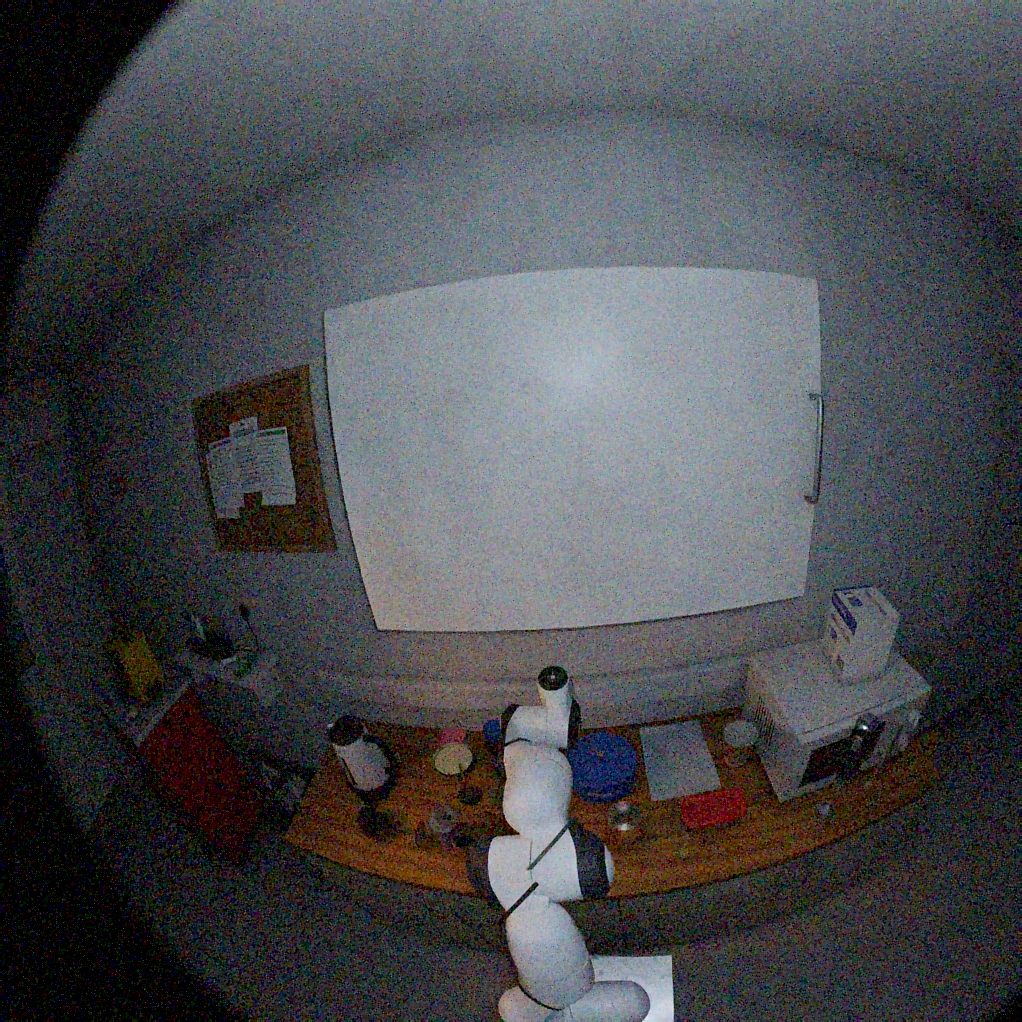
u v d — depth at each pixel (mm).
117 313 586
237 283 729
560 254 844
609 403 634
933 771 738
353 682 1016
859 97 543
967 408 1042
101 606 812
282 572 958
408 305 562
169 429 785
